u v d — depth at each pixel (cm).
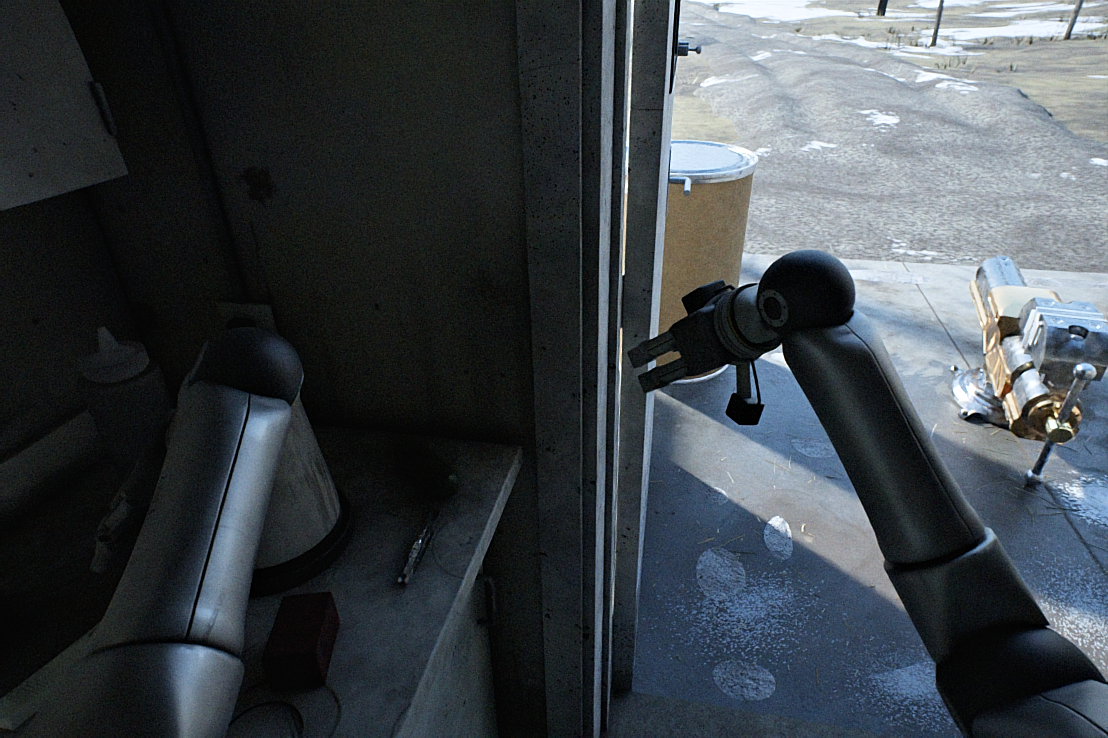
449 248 91.6
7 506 88.8
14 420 90.3
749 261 413.4
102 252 100.2
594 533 112.6
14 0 64.5
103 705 32.4
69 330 96.2
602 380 103.1
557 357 95.1
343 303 98.9
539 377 97.3
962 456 246.6
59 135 68.0
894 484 48.7
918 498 48.1
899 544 48.9
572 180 82.3
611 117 87.9
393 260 94.0
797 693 165.6
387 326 99.5
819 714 161.1
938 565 47.1
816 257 51.3
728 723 158.5
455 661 106.8
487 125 82.6
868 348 50.1
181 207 95.6
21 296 89.6
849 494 228.1
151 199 95.8
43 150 66.6
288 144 88.3
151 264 101.2
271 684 67.7
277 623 69.3
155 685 33.2
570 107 78.2
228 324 99.8
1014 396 238.3
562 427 101.0
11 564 83.7
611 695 164.5
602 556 126.5
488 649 126.5
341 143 87.0
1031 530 214.4
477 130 83.1
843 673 170.4
